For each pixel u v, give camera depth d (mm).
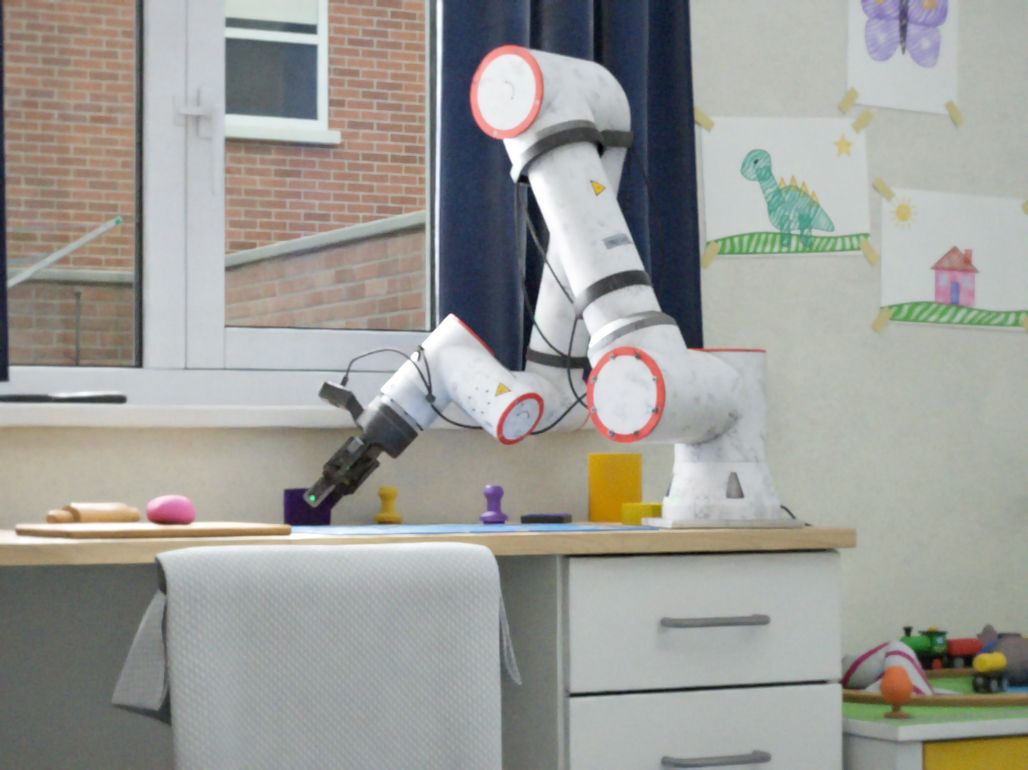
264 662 2426
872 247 3743
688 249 3476
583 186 2997
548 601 2888
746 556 2967
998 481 3839
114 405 3150
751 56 3654
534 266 3422
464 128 3362
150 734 3119
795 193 3680
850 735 3052
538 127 3014
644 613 2899
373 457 3216
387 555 2511
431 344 3195
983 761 3024
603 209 2991
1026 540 3861
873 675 3403
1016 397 3861
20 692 3043
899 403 3757
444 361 3176
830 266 3706
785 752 2983
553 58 3055
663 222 3498
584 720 2857
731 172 3629
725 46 3633
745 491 2995
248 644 2418
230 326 3455
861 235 3733
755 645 2968
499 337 3326
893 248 3759
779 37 3678
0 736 3030
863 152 3739
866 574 3718
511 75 3035
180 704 2368
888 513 3741
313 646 2451
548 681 2885
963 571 3802
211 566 2404
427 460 3387
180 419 3188
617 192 3417
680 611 2922
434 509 3390
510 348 3309
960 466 3806
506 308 3314
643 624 2898
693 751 2924
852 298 3723
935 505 3782
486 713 2532
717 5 3629
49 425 3109
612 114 3116
